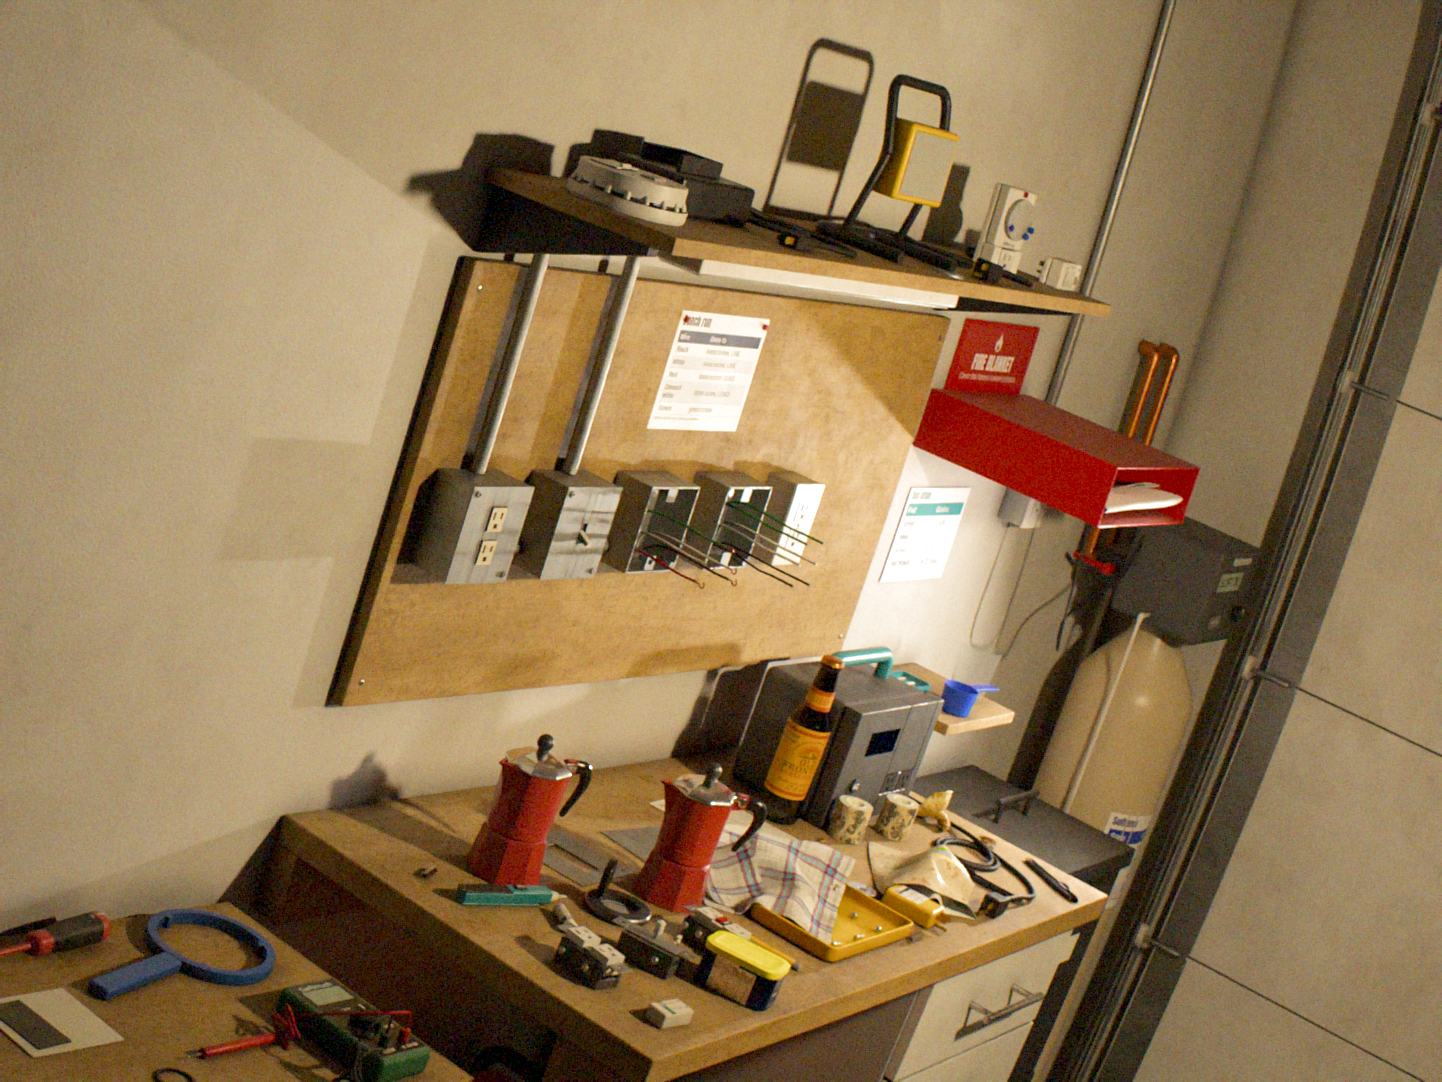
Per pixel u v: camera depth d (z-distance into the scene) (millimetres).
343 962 2786
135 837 2458
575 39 2500
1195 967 3799
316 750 2608
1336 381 3670
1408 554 3567
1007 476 3180
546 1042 3184
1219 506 3898
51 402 2179
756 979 2372
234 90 2200
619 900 2577
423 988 2924
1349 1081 3538
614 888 2623
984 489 3513
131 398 2243
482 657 2722
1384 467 3613
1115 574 3736
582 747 2972
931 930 2714
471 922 2438
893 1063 2746
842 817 2953
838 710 2977
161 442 2289
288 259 2321
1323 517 3696
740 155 2773
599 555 2707
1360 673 3618
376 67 2314
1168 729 3662
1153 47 3435
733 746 3239
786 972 2385
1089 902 2935
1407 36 3657
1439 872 3463
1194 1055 3776
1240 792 3772
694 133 2696
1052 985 3531
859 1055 2782
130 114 2127
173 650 2399
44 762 2330
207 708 2463
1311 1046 3604
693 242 2308
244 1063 2220
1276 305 3836
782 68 2775
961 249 3187
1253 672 3758
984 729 3829
